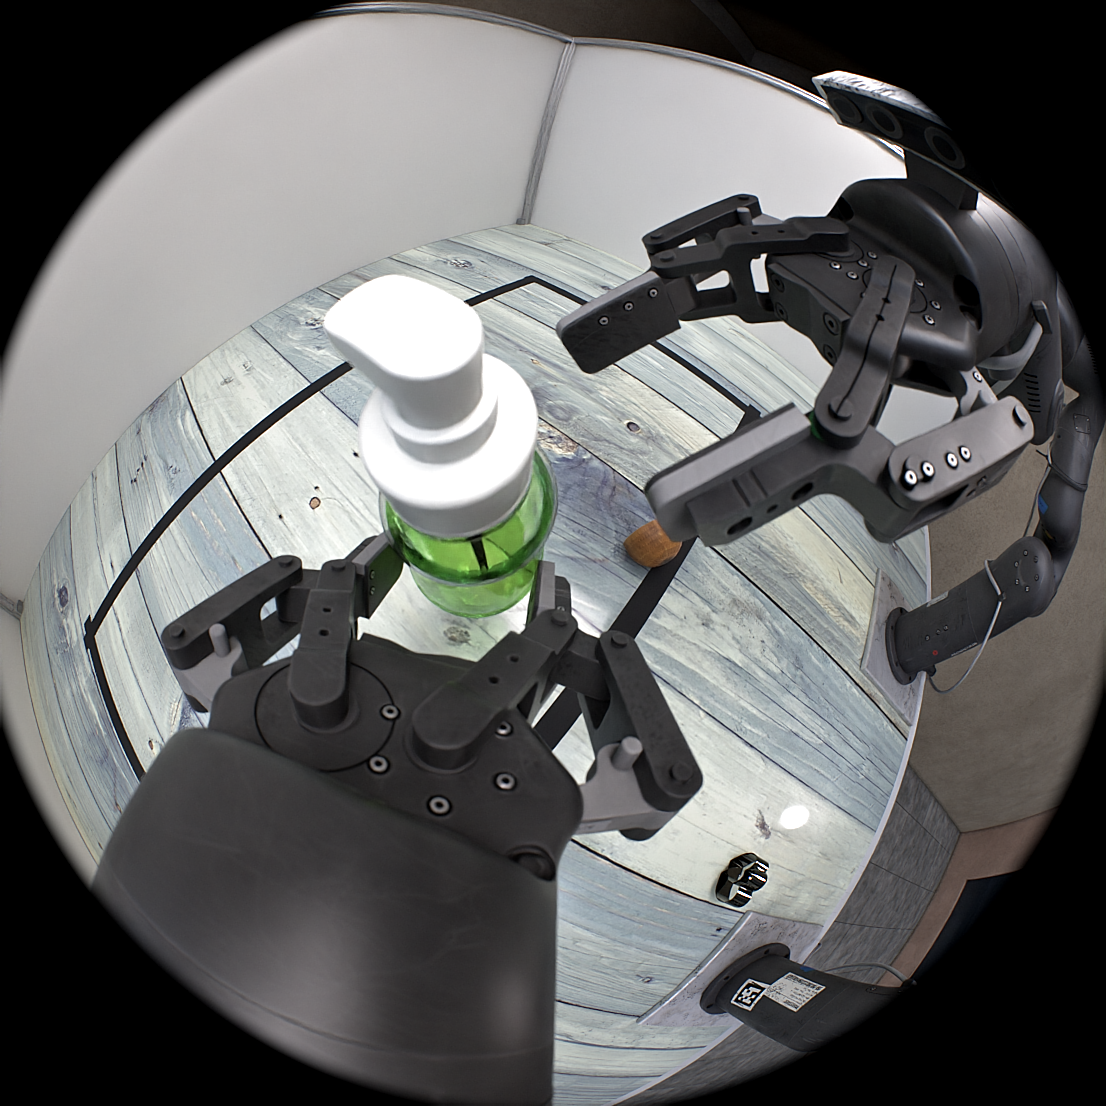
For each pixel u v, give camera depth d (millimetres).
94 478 258
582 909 210
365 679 75
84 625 179
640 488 412
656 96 327
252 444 348
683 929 200
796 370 675
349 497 344
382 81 187
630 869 234
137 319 216
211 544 287
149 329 252
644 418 467
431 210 570
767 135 290
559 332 105
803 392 630
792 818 265
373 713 67
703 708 314
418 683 79
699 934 195
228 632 74
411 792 54
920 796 1057
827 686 344
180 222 166
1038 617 336
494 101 366
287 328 451
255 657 86
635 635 335
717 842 251
